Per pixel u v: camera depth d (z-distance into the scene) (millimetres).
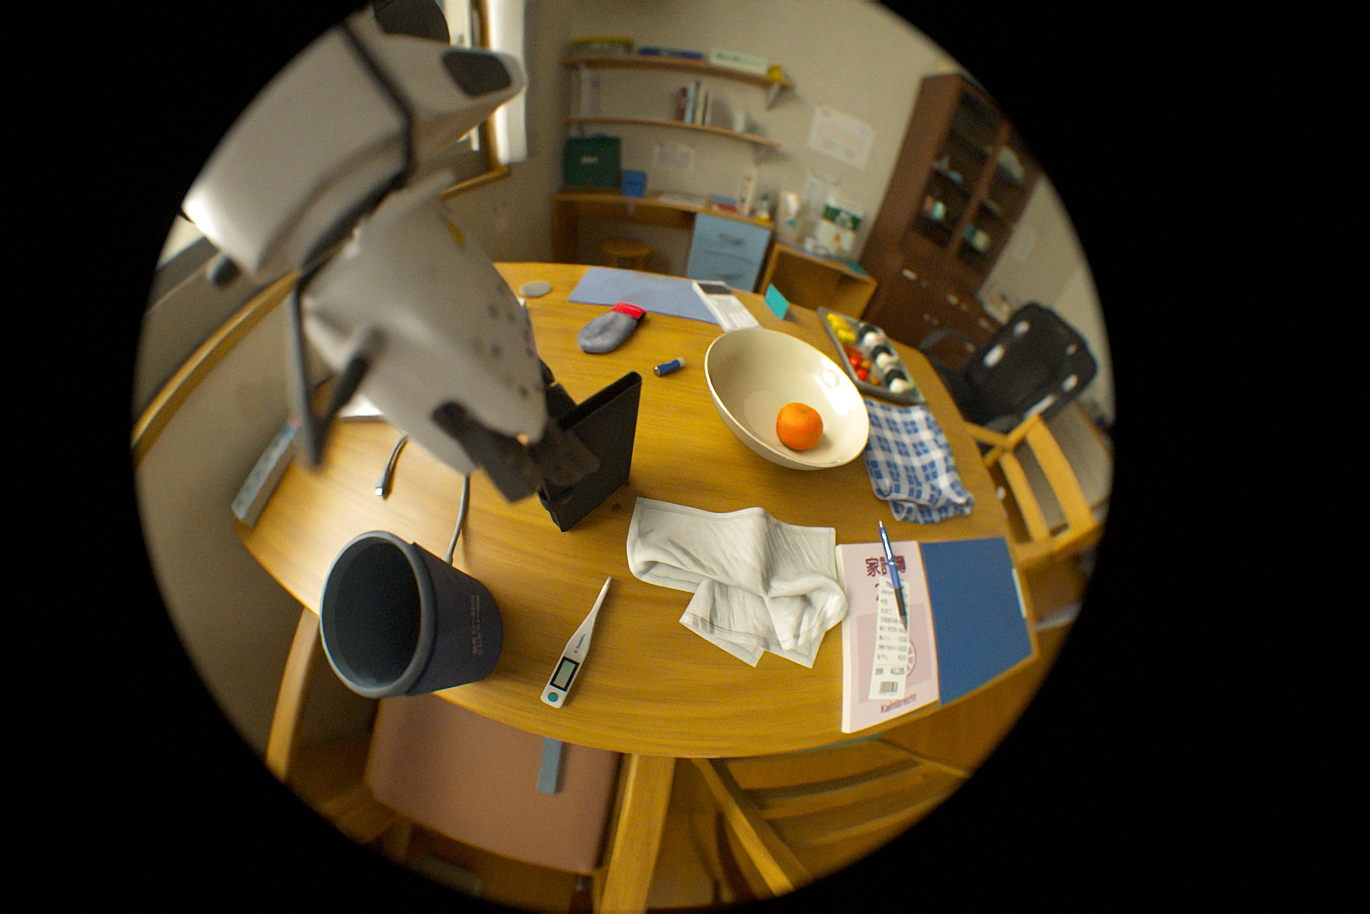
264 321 266
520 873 243
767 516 286
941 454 328
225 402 217
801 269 1555
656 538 287
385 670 125
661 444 367
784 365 430
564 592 258
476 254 111
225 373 211
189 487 154
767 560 256
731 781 234
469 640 157
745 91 865
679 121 975
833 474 350
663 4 562
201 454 178
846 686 184
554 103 908
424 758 251
